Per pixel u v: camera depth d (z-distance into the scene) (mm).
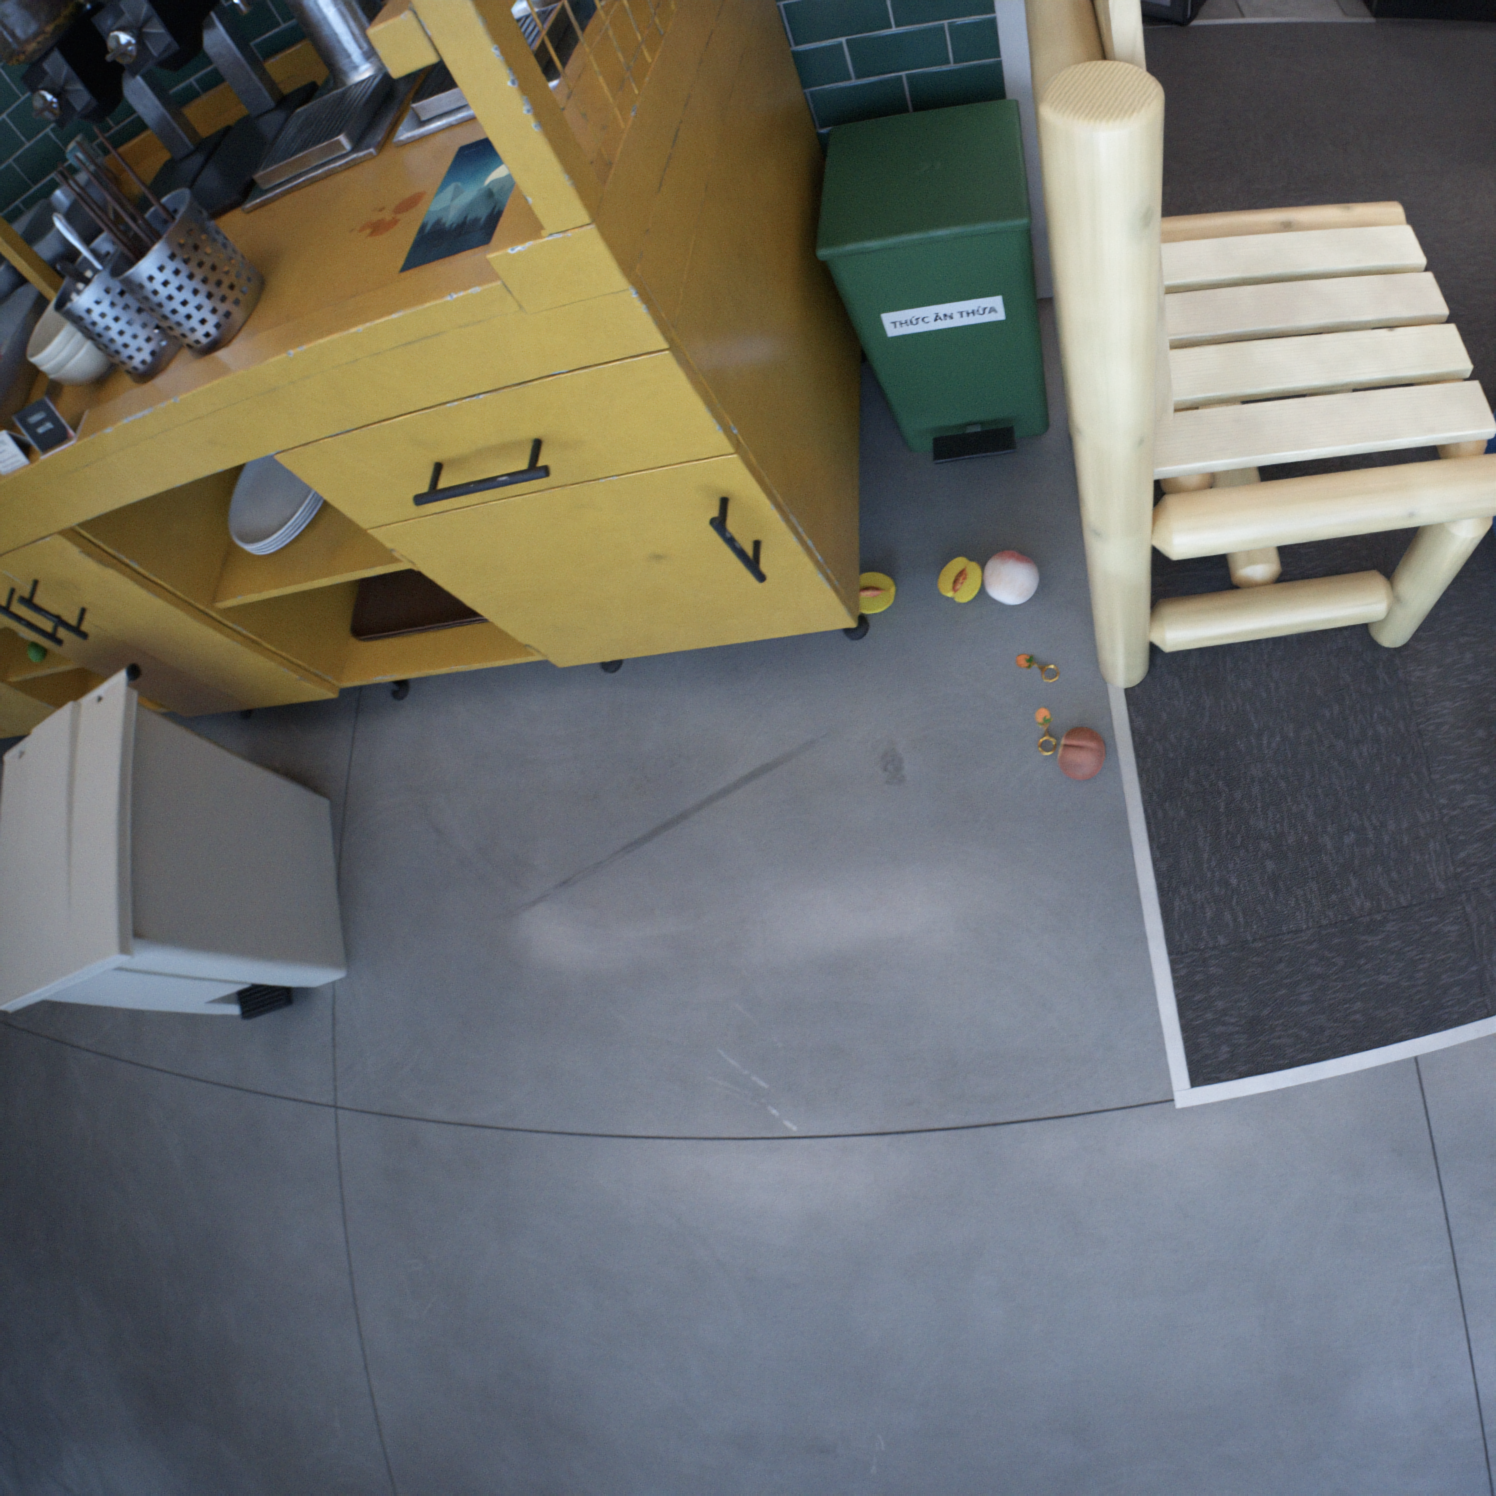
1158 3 2096
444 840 1165
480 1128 966
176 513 780
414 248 585
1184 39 2110
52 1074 795
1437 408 988
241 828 918
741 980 1113
